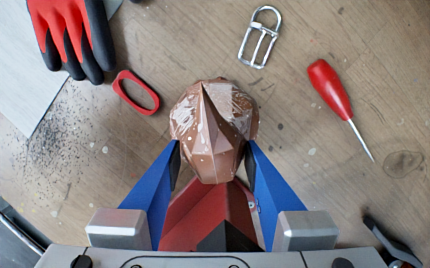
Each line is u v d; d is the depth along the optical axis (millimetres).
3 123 291
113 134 291
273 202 92
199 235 219
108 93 279
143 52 267
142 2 254
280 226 79
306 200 307
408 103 273
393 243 304
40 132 292
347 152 290
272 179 109
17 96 279
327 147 289
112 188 309
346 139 286
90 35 240
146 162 299
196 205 291
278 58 265
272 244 92
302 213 80
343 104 254
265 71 269
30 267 138
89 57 249
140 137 291
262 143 289
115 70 272
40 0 225
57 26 237
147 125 287
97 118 286
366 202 306
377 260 61
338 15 252
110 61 250
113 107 283
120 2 251
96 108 283
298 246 74
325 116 280
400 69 263
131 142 293
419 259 331
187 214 294
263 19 255
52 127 291
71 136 293
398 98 272
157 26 260
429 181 297
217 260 64
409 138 283
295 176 299
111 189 309
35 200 318
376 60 262
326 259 63
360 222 314
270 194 98
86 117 286
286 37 259
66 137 293
